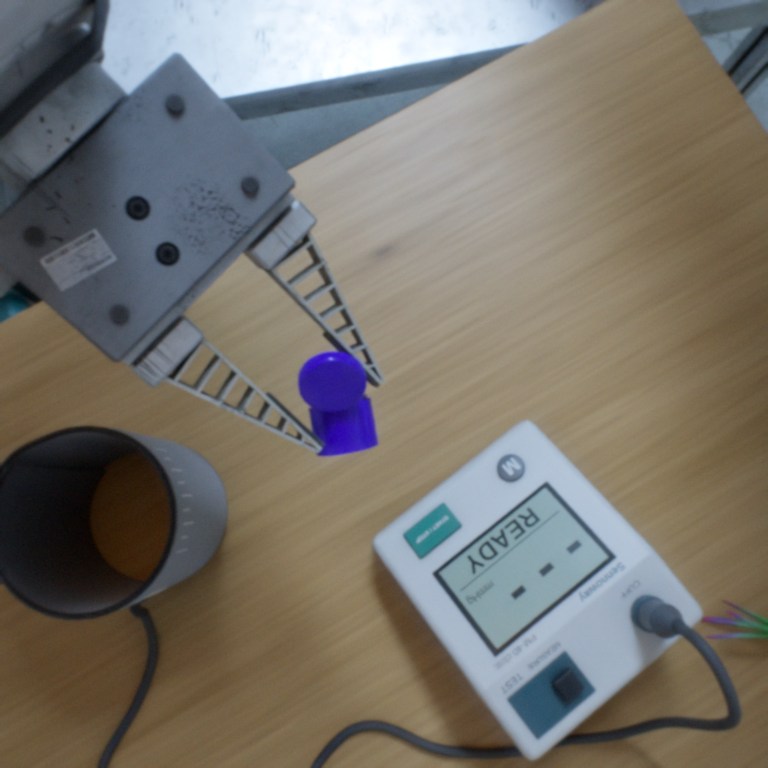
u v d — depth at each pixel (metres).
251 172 0.264
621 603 0.433
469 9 0.755
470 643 0.438
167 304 0.261
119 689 0.502
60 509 0.471
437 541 0.466
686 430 0.531
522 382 0.536
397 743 0.498
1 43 0.192
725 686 0.360
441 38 0.750
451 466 0.526
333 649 0.507
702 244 0.553
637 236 0.554
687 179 0.561
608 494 0.524
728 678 0.360
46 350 0.539
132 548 0.517
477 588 0.450
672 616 0.392
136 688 0.503
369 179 0.560
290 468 0.526
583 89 0.572
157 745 0.497
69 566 0.458
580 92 0.572
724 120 0.568
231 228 0.265
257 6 0.755
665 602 0.433
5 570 0.387
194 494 0.431
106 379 0.535
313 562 0.516
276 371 0.537
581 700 0.423
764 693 0.503
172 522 0.387
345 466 0.526
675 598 0.433
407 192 0.558
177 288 0.261
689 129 0.567
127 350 0.259
